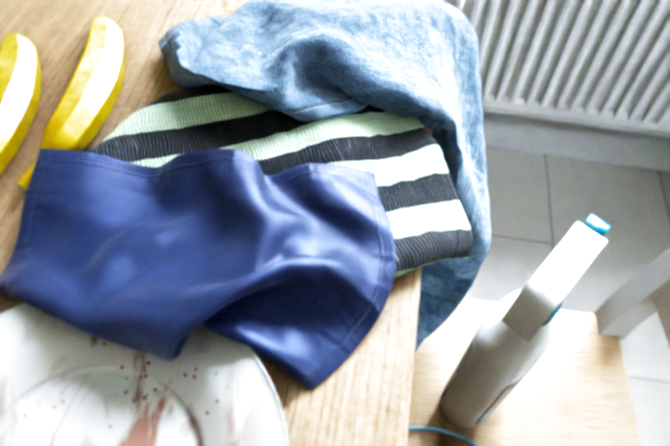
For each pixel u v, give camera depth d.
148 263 0.312
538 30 1.057
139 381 0.288
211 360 0.285
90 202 0.339
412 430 0.567
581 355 0.618
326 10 0.410
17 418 0.274
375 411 0.287
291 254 0.312
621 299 0.592
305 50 0.383
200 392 0.280
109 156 0.360
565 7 1.008
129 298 0.287
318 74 0.395
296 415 0.285
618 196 1.338
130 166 0.362
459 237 0.352
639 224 1.290
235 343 0.287
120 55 0.414
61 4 0.492
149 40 0.462
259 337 0.284
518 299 0.367
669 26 0.999
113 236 0.324
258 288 0.283
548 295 0.358
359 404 0.289
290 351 0.288
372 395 0.292
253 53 0.405
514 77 1.165
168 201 0.345
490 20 1.058
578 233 0.383
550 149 1.396
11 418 0.274
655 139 1.309
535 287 0.362
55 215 0.335
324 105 0.385
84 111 0.374
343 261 0.307
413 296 0.327
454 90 0.447
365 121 0.392
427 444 0.559
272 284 0.294
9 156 0.371
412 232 0.338
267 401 0.270
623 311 0.585
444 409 0.561
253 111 0.392
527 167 1.385
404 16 0.431
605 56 1.084
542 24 1.045
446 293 0.552
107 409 0.279
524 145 1.401
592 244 0.378
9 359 0.283
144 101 0.418
